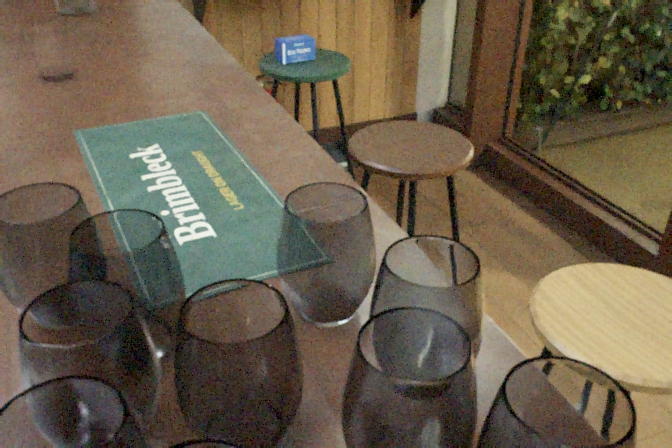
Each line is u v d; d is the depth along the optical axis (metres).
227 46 3.111
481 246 2.776
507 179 3.250
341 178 0.917
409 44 3.493
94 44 1.452
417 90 3.659
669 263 2.316
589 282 1.274
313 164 0.954
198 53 1.404
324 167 0.946
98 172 0.922
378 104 3.593
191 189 0.881
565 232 2.875
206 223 0.807
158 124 1.069
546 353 1.266
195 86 1.230
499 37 3.079
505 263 2.669
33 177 0.913
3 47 1.425
